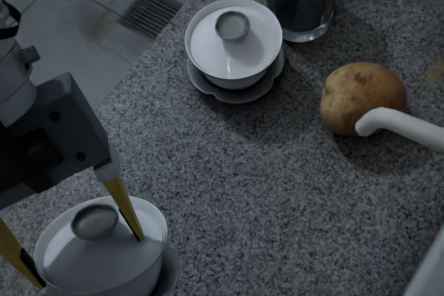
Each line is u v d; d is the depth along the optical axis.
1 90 0.397
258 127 0.715
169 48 0.768
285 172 0.690
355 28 0.762
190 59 0.734
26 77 0.413
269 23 0.704
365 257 0.645
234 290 0.640
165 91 0.743
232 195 0.683
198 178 0.694
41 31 1.917
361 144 0.698
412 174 0.679
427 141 0.334
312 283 0.638
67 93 0.419
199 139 0.714
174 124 0.724
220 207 0.678
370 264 0.642
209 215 0.675
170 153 0.709
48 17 1.937
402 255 0.644
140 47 1.870
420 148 0.691
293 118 0.717
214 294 0.639
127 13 1.923
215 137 0.713
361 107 0.646
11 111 0.409
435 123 0.702
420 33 0.752
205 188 0.688
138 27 1.899
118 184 0.465
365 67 0.659
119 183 0.467
